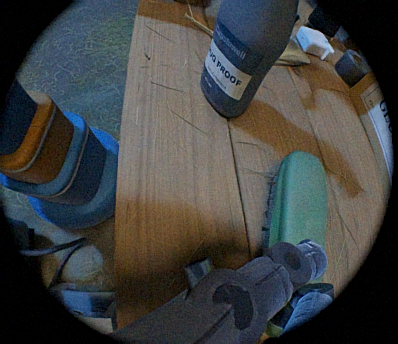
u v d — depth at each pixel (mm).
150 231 175
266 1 114
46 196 538
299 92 290
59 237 852
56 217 732
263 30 130
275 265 59
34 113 442
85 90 1211
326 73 331
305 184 164
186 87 252
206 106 245
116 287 151
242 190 208
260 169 222
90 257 847
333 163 245
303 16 432
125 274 157
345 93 319
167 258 168
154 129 218
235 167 223
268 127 249
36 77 1192
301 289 72
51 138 487
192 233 181
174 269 166
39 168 461
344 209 220
